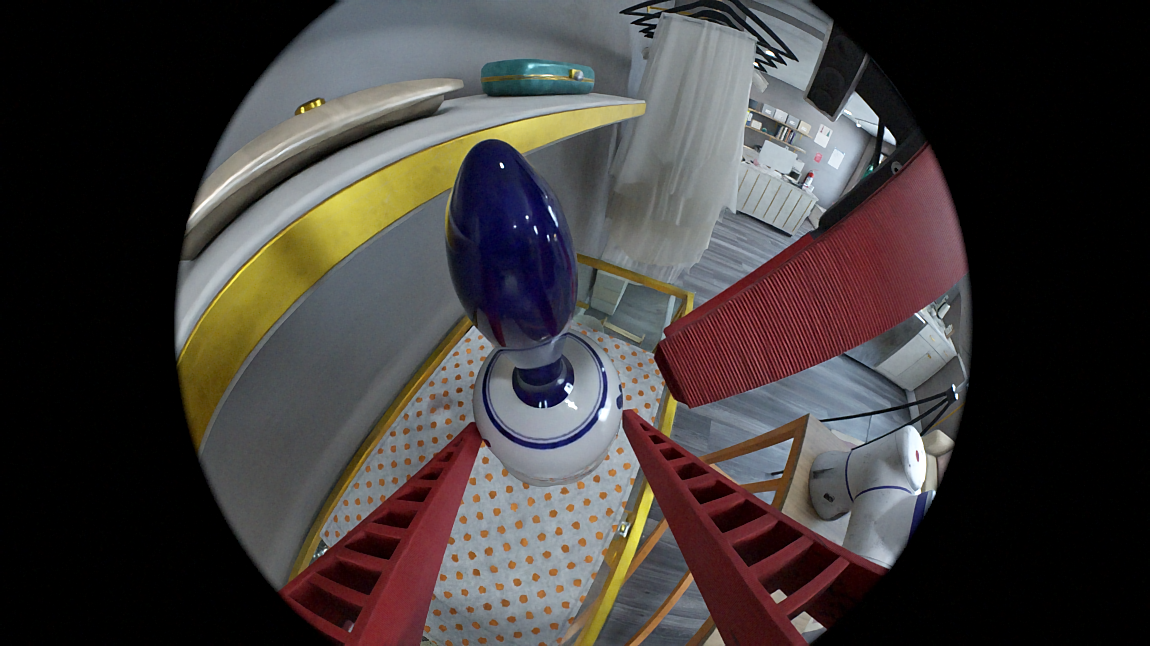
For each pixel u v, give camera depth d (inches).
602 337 18.97
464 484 2.69
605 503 11.95
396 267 12.16
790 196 106.93
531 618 7.81
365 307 11.03
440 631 6.48
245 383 5.22
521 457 2.62
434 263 14.87
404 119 4.16
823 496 14.45
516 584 8.95
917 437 8.21
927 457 23.88
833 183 130.51
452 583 8.48
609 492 12.33
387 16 4.23
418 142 2.82
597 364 3.08
